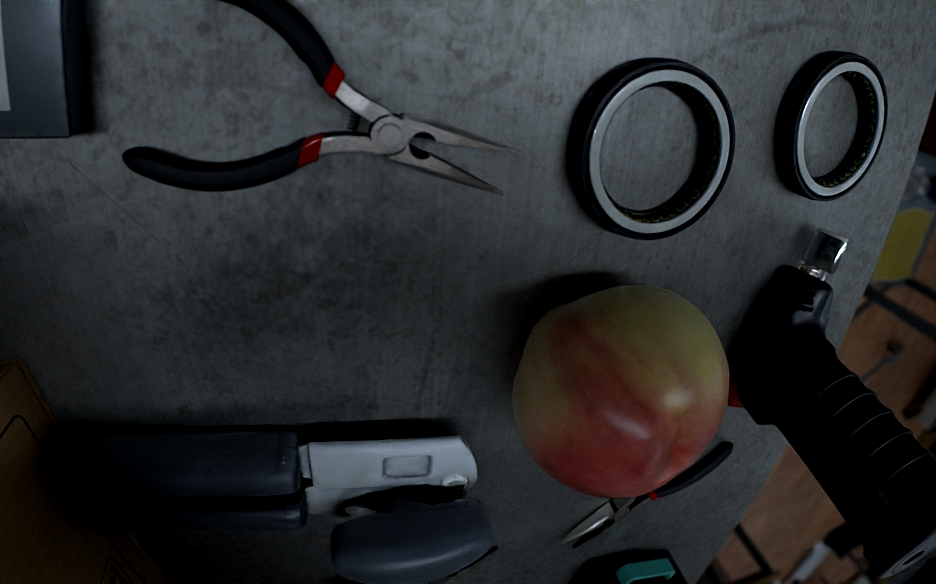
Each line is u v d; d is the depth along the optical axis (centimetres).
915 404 222.3
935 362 203.9
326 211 15.7
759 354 21.2
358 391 19.8
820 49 15.9
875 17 15.5
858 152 18.3
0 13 9.0
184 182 13.3
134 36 11.5
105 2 10.8
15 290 14.2
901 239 110.5
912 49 16.6
